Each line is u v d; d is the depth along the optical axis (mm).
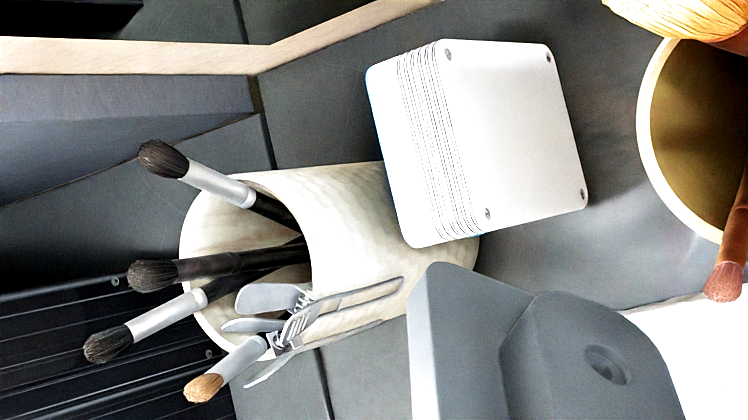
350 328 399
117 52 415
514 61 388
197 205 388
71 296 482
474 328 114
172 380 517
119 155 549
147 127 483
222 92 498
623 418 100
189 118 485
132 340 373
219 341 388
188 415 521
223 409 539
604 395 102
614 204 407
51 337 469
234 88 505
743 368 332
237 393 543
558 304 111
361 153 479
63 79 426
